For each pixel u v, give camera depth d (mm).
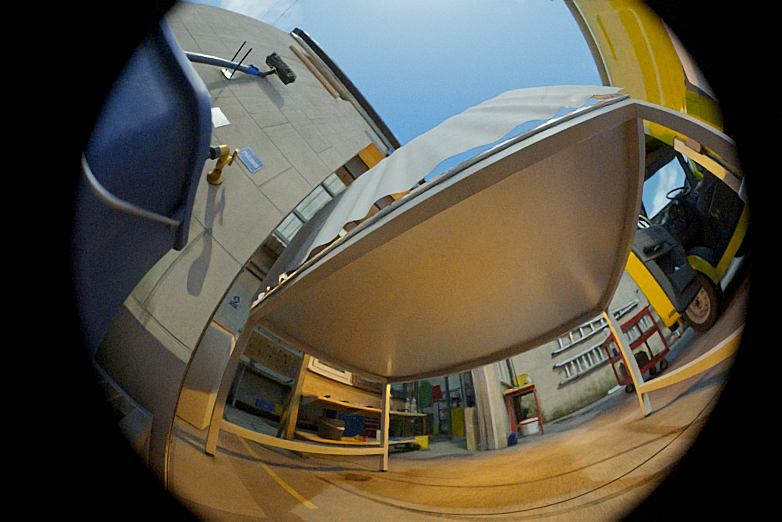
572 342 2591
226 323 2543
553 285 662
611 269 622
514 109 471
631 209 386
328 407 1504
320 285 640
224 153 256
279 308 762
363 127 1722
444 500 347
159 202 66
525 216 465
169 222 81
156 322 107
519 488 299
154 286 123
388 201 2088
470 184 371
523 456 730
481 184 370
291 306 742
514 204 444
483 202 444
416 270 589
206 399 472
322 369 1725
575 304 787
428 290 651
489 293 671
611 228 473
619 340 621
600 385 1695
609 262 590
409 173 544
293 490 257
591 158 334
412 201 426
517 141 343
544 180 395
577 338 2587
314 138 817
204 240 254
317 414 3165
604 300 783
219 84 294
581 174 369
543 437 1065
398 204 450
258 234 398
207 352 668
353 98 1873
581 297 748
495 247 533
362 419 3580
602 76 757
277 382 2738
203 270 237
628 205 396
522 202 439
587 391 1805
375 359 1111
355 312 744
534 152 315
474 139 442
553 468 351
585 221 463
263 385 2574
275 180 509
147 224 59
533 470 431
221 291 262
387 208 460
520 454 803
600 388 1659
